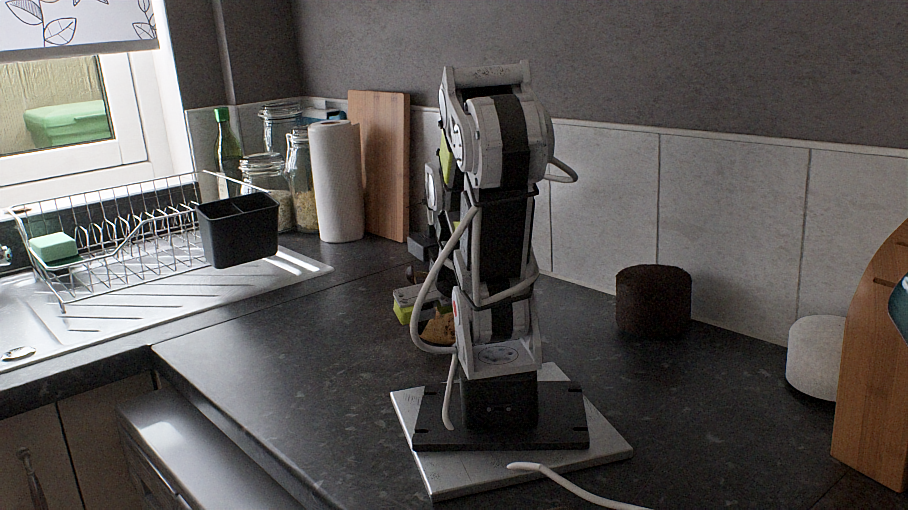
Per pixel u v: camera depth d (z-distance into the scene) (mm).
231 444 933
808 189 876
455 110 640
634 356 949
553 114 1166
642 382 883
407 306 911
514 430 762
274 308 1190
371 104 1488
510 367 754
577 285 1198
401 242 1476
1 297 1337
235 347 1056
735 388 855
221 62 1664
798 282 916
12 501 1022
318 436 816
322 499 717
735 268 978
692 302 1044
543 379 880
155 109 1728
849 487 672
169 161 1773
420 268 1328
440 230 861
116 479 1113
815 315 857
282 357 1014
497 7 1200
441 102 695
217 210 1326
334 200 1479
